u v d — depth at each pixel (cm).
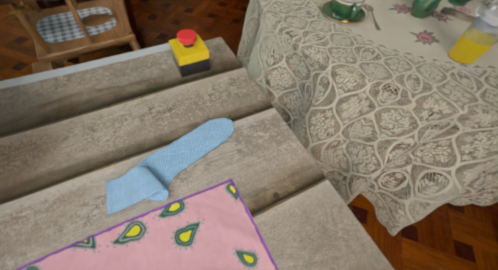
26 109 46.1
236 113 47.9
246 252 33.3
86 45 88.9
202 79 53.1
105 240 33.3
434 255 104.8
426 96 52.9
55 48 87.0
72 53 87.8
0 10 198.7
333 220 36.5
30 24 76.8
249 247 33.7
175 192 37.9
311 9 73.8
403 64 59.8
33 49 172.8
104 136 43.3
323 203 38.0
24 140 42.1
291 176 40.5
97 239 33.3
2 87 49.5
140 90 50.4
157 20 202.5
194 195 37.7
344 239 34.9
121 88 50.5
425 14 71.9
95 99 48.4
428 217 114.5
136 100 48.7
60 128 43.9
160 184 36.2
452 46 65.5
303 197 38.4
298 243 34.3
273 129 46.0
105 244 33.0
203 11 214.4
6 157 40.1
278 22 67.6
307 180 40.2
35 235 33.4
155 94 49.9
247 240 34.2
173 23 200.9
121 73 53.1
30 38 179.9
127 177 37.8
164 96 49.7
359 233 35.5
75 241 33.1
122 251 32.6
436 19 73.7
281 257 33.2
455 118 52.5
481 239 109.9
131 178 37.3
